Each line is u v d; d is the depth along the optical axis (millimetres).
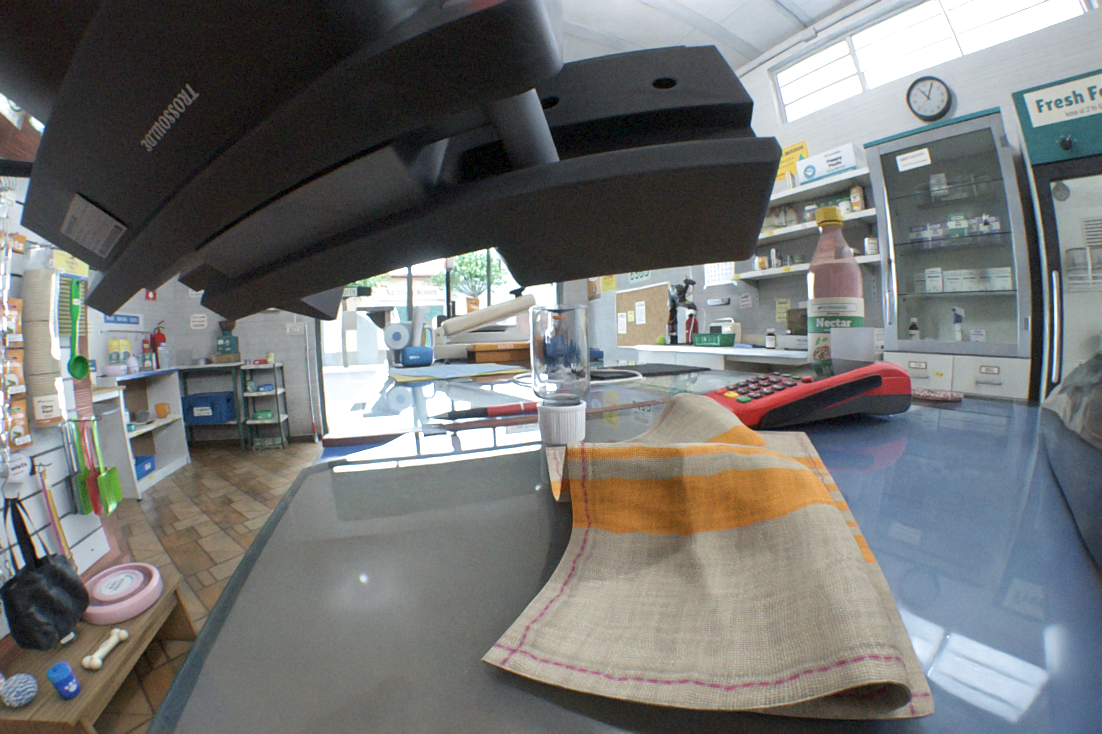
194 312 2660
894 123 1263
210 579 1018
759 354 1777
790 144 1884
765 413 227
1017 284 730
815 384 232
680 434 189
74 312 487
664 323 3209
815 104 1707
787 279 2070
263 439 2853
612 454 105
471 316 1181
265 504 1810
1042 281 663
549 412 225
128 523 1168
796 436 208
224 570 1107
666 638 63
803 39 1547
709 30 1741
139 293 1958
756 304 2298
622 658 60
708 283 2705
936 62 974
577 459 105
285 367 3142
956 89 909
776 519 85
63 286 488
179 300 2568
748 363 2122
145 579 619
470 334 1316
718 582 77
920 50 1022
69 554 404
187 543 1204
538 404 235
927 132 931
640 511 103
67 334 512
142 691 416
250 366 2767
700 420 187
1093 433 54
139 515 1284
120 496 608
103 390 1208
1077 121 354
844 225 1595
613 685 53
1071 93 341
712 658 54
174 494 1658
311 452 2915
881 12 1094
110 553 608
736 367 2075
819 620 50
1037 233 665
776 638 53
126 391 1768
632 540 100
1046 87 400
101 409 981
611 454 105
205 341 2737
